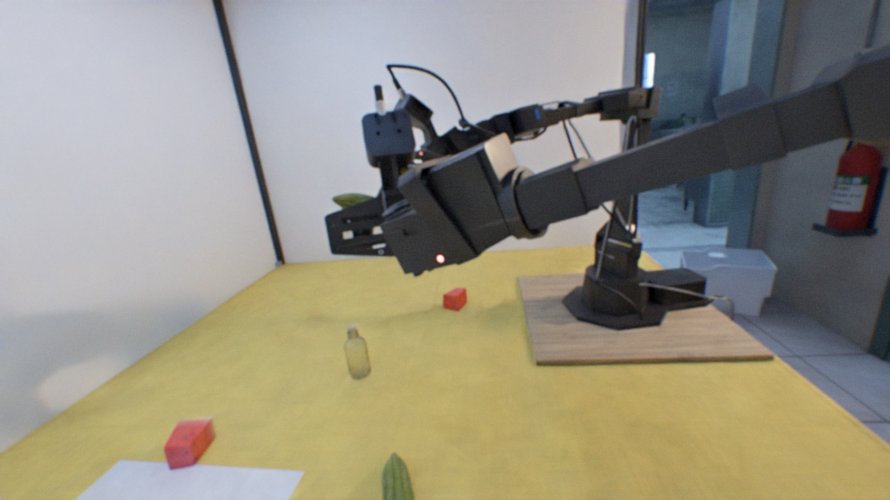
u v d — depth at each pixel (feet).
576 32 3.513
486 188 0.714
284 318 3.103
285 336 2.808
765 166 7.365
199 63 3.445
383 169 1.154
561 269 3.544
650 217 14.044
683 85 24.132
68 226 2.293
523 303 2.877
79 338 2.315
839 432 1.564
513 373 2.137
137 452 1.832
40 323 2.122
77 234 2.340
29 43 2.153
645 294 2.527
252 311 3.298
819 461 1.450
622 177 0.584
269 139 4.099
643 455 1.549
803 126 0.454
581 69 3.604
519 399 1.931
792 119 0.458
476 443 1.689
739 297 6.996
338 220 1.230
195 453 1.722
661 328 2.362
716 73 11.119
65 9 2.353
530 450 1.625
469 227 0.776
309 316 3.094
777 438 1.565
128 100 2.733
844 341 6.020
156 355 2.720
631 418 1.741
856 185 5.395
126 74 2.730
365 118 1.137
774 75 6.859
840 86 0.421
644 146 0.589
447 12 3.561
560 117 2.065
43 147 2.189
